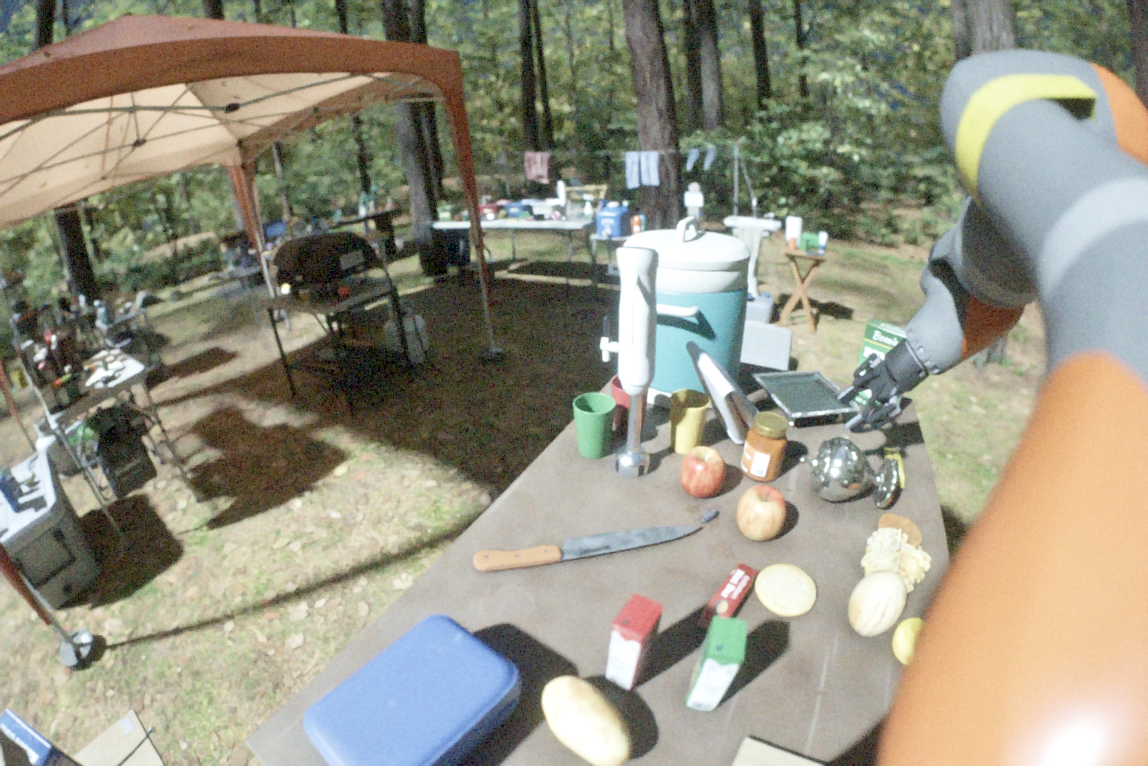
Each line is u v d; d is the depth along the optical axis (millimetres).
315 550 1847
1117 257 78
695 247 802
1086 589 50
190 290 8198
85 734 969
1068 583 56
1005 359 2533
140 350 3666
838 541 579
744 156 8015
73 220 6129
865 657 411
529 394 2871
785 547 593
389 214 7254
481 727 388
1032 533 77
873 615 405
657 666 473
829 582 522
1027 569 72
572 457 850
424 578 631
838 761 316
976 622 81
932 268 477
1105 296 83
